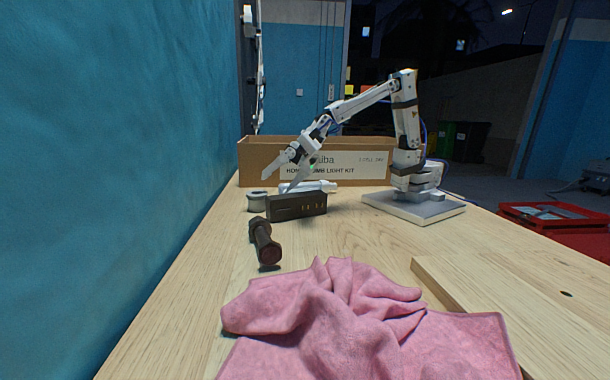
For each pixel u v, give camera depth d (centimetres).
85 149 18.8
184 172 39.1
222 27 69.2
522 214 205.8
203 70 50.2
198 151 46.3
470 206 54.4
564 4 345.6
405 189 49.5
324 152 64.0
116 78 22.6
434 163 53.2
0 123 13.0
